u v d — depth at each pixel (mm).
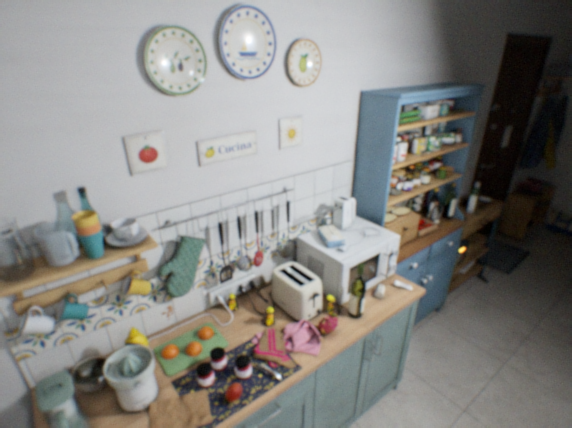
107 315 1444
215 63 1368
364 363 1788
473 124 2349
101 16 1087
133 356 1236
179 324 1675
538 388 2270
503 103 3137
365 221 2069
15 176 1093
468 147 2419
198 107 1389
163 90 1258
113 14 1104
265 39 1452
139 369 1232
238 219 1620
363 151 2022
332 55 1718
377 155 1950
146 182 1364
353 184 2180
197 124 1411
